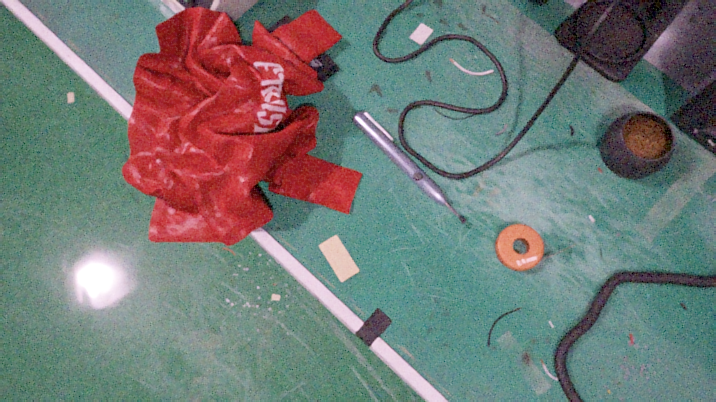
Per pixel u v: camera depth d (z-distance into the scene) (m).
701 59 0.591
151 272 1.340
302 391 1.269
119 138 1.430
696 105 0.527
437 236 0.540
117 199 1.388
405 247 0.537
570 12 0.604
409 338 0.515
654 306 0.523
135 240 1.361
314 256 0.535
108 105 1.454
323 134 0.568
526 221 0.544
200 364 1.285
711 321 0.519
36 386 1.272
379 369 1.282
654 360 0.510
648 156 0.532
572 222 0.544
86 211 1.380
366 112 0.562
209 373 1.280
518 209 0.547
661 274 0.522
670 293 0.526
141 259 1.348
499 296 0.525
